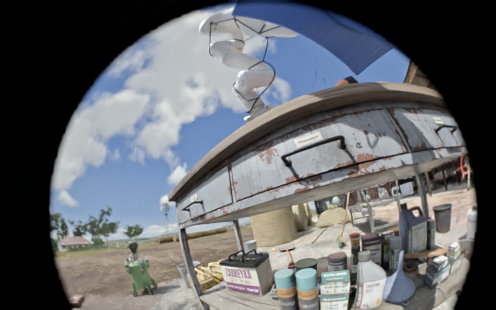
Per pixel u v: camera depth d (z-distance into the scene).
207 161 0.352
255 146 0.298
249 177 0.308
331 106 0.179
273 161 0.271
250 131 0.261
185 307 0.633
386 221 1.675
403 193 5.136
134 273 0.654
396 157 0.124
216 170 0.384
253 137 0.287
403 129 0.093
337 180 0.203
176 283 1.091
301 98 0.186
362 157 0.168
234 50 0.130
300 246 2.106
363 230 1.782
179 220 0.569
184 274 0.989
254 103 0.294
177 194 0.538
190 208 0.485
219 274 0.940
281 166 0.261
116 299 0.349
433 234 0.165
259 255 0.675
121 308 0.288
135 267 0.677
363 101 0.134
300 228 3.927
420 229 0.239
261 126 0.248
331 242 1.790
